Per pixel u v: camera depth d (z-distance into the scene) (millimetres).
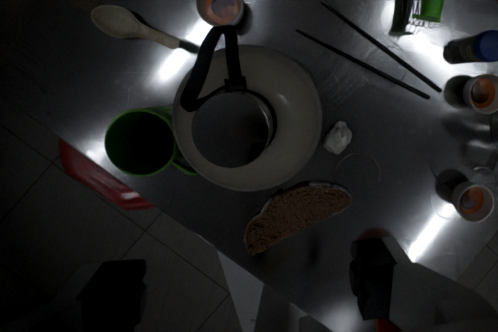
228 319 1297
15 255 1185
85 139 486
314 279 545
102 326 80
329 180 535
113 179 779
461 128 555
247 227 507
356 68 526
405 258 101
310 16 511
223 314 1293
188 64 495
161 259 1248
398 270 96
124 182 497
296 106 282
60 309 74
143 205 793
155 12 483
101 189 777
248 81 272
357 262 107
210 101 230
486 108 524
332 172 534
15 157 1159
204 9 462
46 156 1171
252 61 278
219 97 230
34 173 1171
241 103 232
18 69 468
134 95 489
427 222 561
